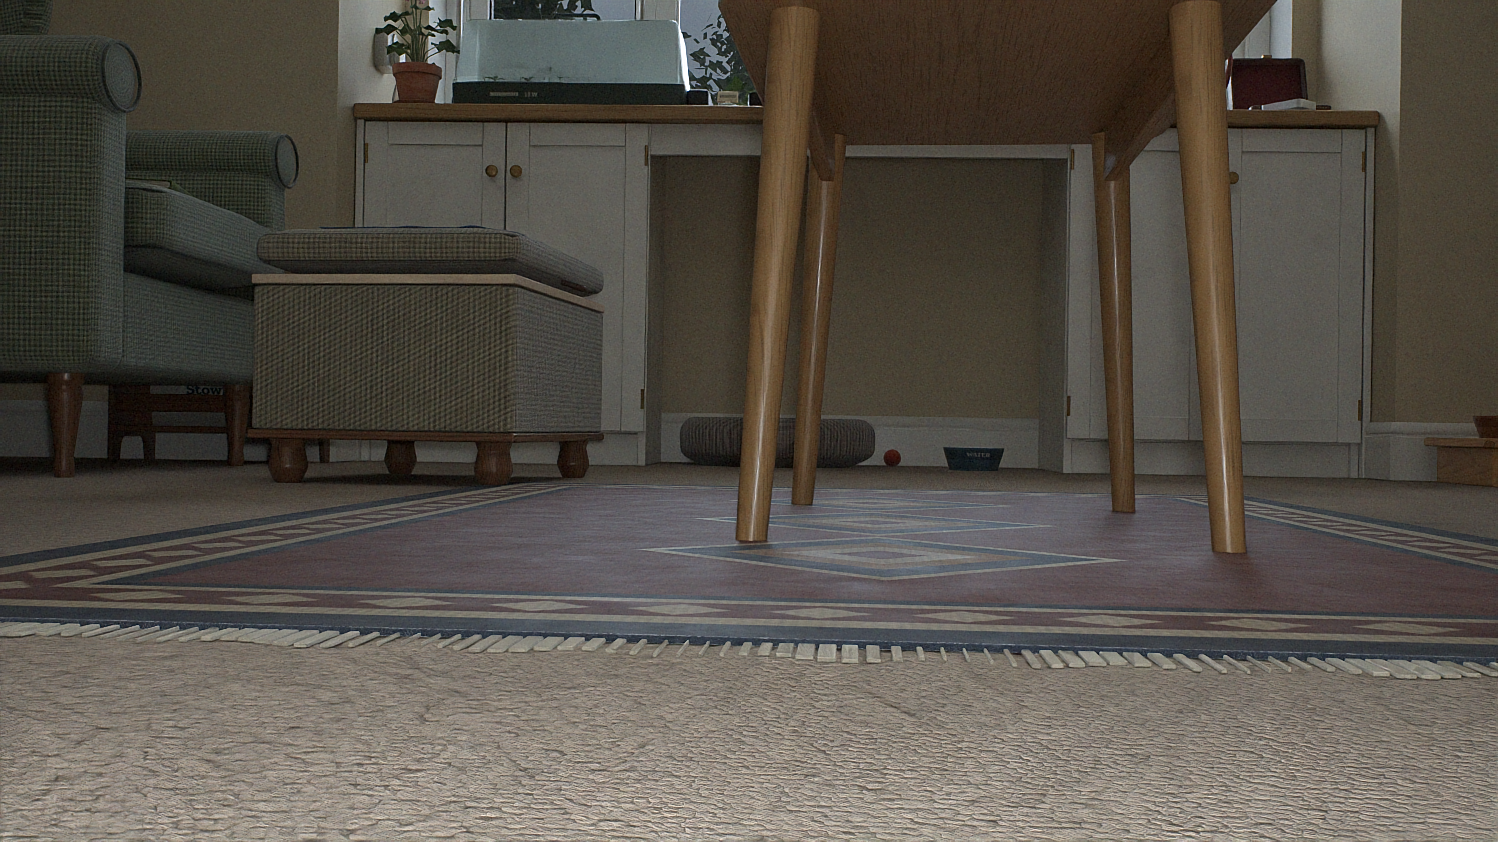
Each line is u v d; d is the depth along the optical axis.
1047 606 0.714
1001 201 3.540
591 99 3.240
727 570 0.866
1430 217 3.008
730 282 3.565
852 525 1.287
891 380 3.549
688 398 3.569
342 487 1.943
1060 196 3.261
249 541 1.016
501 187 3.206
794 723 0.441
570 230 3.207
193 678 0.501
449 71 3.761
